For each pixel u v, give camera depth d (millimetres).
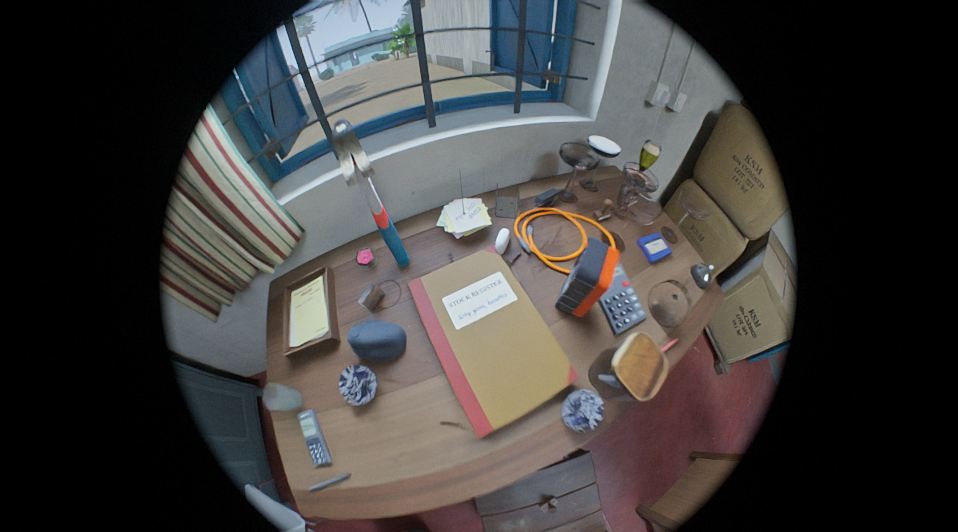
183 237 174
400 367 386
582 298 336
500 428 329
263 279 485
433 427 331
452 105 544
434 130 468
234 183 218
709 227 848
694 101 502
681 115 573
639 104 497
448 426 332
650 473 684
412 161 461
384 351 370
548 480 475
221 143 161
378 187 477
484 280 439
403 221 569
